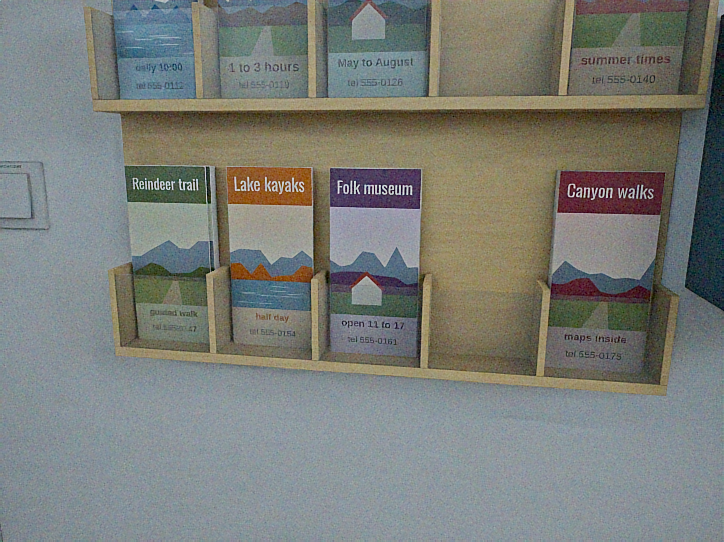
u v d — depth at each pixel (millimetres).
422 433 684
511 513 687
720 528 646
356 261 622
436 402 673
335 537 737
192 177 634
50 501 805
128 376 738
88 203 695
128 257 702
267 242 640
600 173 558
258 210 634
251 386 711
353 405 692
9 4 658
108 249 704
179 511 770
